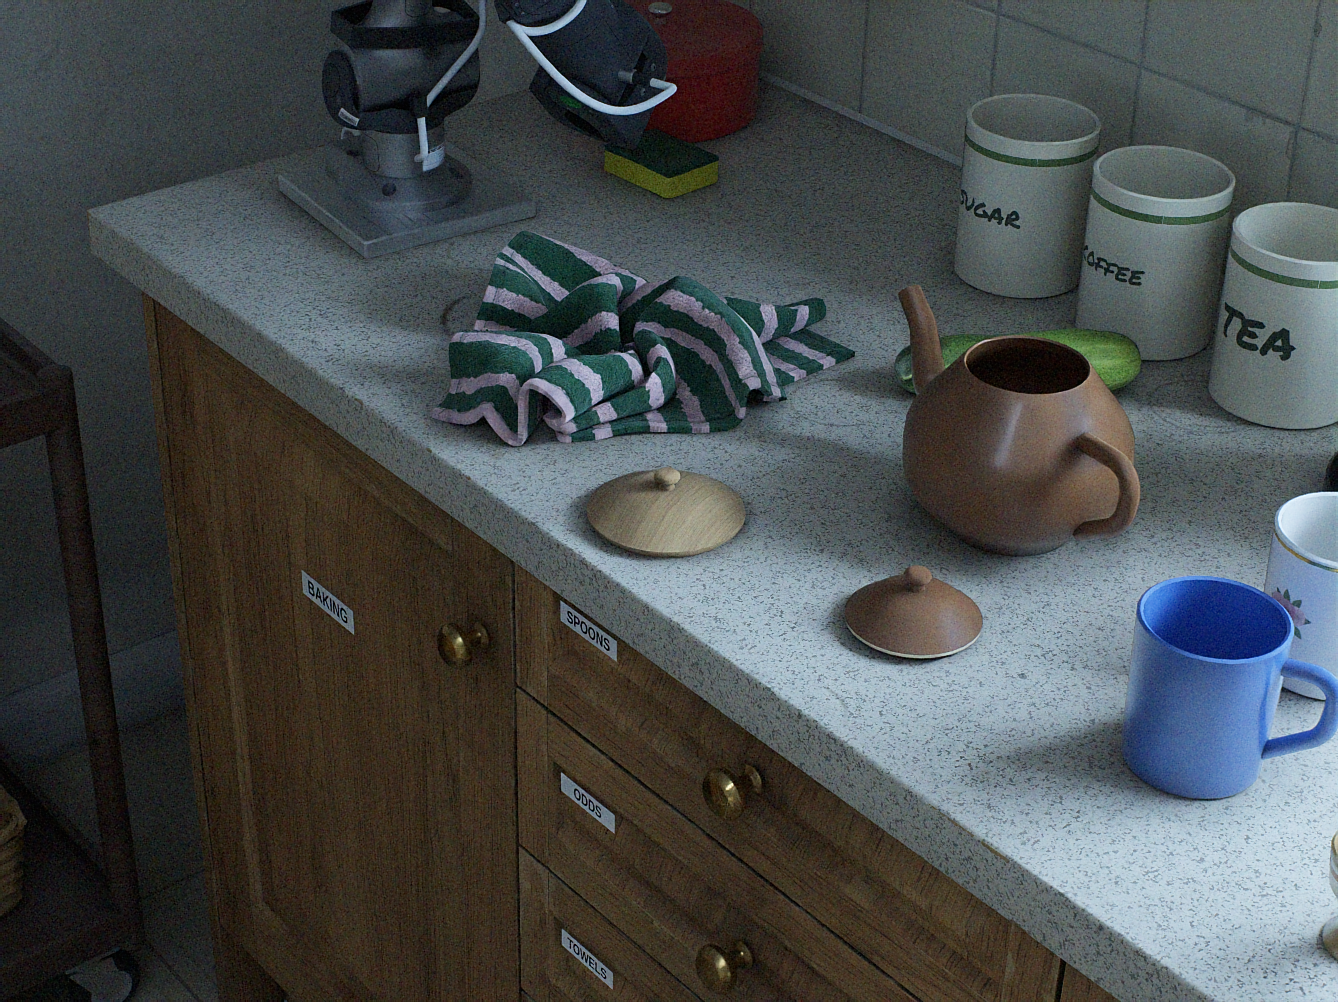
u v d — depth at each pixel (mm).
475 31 1787
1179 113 1749
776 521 1454
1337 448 1548
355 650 1802
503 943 1760
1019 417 1366
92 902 2297
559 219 1837
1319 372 1545
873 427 1559
